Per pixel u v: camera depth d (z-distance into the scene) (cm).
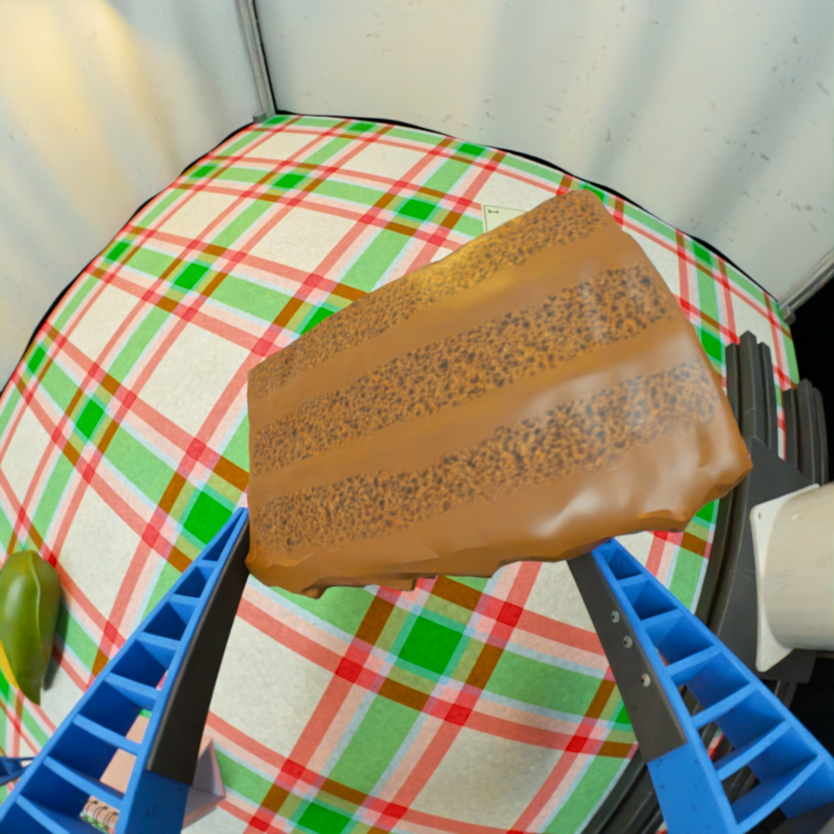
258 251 30.3
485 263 6.7
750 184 24.2
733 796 8.7
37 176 18.0
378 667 18.4
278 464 8.2
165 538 20.6
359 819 13.6
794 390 24.9
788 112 13.3
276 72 37.6
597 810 13.2
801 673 11.9
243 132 41.9
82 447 22.7
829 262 20.9
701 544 21.1
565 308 5.6
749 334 24.1
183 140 35.0
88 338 26.8
